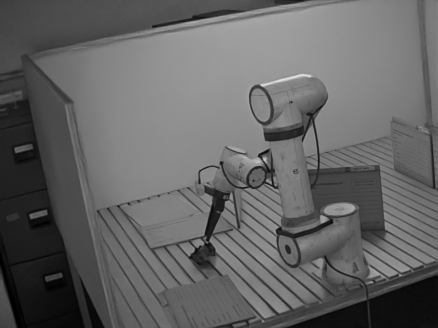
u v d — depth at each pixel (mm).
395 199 2926
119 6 3794
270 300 2258
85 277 2382
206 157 3379
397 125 3139
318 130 3577
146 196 3305
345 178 2617
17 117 3078
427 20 3632
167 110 3257
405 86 3720
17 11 3581
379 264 2396
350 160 3453
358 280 2284
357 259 2284
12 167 3114
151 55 3173
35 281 3262
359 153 3536
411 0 3626
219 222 2898
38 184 3178
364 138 3690
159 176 3309
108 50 3092
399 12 3613
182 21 3531
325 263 2318
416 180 3088
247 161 2451
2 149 3079
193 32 3224
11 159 3105
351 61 3566
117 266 2630
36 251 3238
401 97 3725
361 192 2623
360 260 2292
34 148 3133
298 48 3441
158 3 3877
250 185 2429
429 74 3733
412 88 3740
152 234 2857
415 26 3668
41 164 3165
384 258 2433
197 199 3205
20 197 3157
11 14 3571
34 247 3230
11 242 3181
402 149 3145
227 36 3291
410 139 3060
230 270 2494
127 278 2550
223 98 3349
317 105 2167
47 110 2275
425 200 2867
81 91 3085
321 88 2163
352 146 3656
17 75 3418
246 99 3394
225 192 2531
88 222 1887
